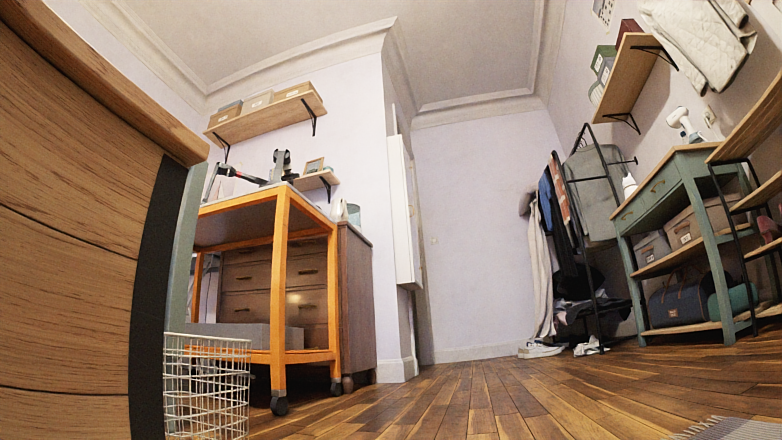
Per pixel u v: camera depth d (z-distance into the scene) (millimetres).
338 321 1400
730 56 572
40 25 97
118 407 164
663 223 1371
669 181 987
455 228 3298
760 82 564
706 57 702
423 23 2582
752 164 731
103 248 189
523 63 3038
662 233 1188
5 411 67
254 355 942
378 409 975
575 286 2254
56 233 145
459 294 3050
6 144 100
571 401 712
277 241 1066
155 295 233
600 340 1484
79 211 167
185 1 1955
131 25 1949
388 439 630
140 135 233
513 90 3444
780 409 159
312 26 2517
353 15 2454
